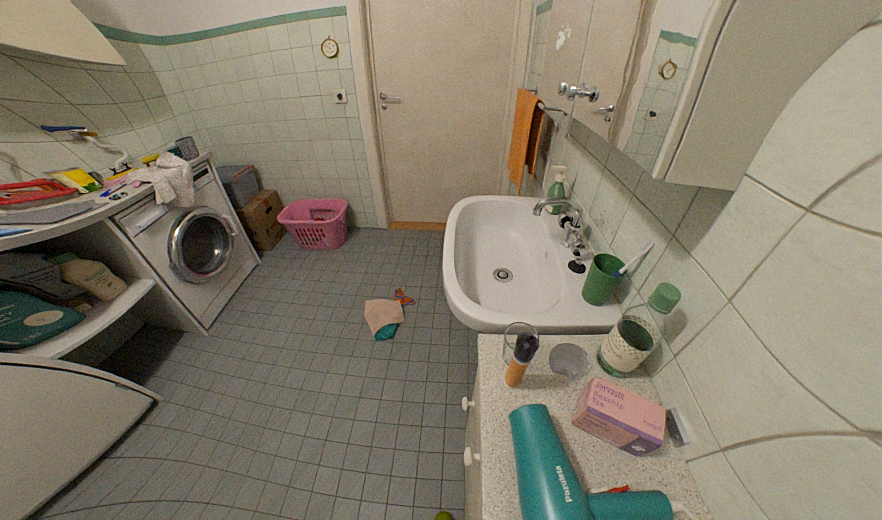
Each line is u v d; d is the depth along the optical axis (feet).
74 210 2.463
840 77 0.632
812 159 0.674
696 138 0.854
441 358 4.360
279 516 2.435
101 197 2.816
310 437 3.242
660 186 1.502
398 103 5.577
